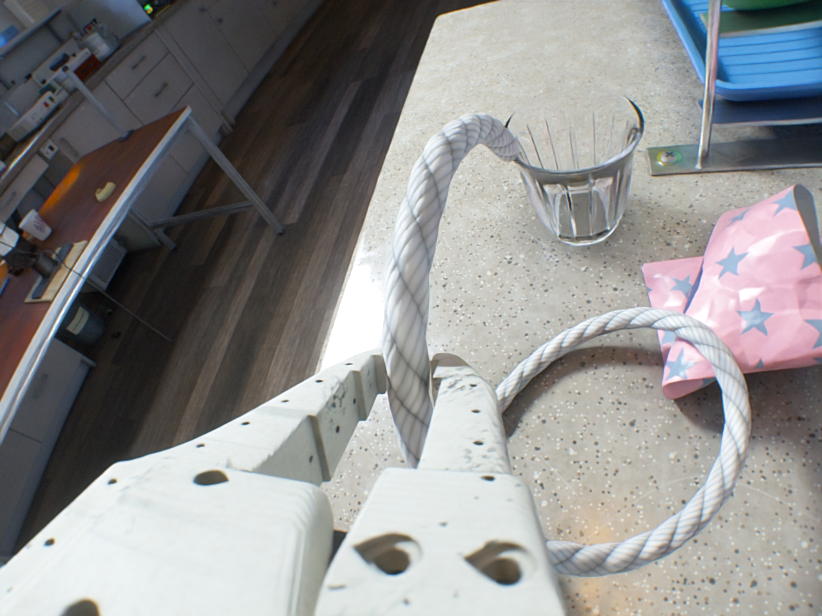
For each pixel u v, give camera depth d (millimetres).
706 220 265
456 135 123
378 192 409
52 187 2135
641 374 233
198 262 2189
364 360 106
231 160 2708
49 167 1997
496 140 162
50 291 1097
